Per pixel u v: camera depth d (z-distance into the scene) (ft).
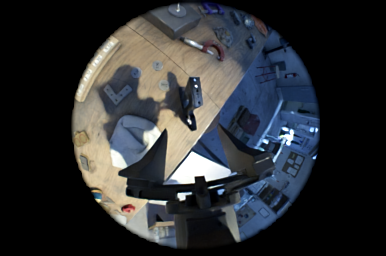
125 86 0.466
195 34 0.539
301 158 4.534
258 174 0.175
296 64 3.661
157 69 0.531
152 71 0.528
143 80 0.522
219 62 0.722
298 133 8.991
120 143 0.526
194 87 0.366
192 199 0.167
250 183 0.210
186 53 0.580
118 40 0.318
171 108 0.678
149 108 0.604
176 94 0.661
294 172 4.506
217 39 0.628
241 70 0.862
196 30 0.525
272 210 3.691
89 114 0.380
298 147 10.861
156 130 0.639
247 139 5.089
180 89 0.649
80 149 0.370
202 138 4.478
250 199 5.699
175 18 0.339
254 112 5.989
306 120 6.251
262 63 5.105
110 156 0.534
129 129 0.564
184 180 1.148
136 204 0.776
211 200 0.173
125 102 0.508
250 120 4.696
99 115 0.428
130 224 1.060
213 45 0.613
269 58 5.412
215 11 0.457
